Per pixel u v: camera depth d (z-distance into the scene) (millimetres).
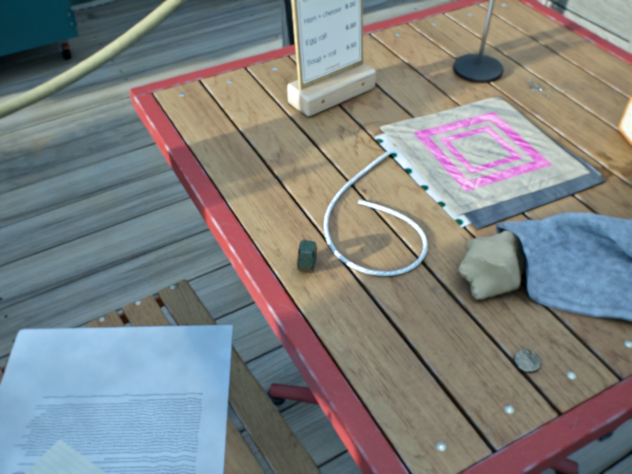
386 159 804
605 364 595
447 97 901
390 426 548
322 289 655
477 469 520
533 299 639
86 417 860
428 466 523
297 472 807
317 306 640
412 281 662
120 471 807
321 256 688
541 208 740
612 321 626
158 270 1667
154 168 1960
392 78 936
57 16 2222
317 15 813
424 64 963
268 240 705
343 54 872
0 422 855
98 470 808
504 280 629
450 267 676
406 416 555
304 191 762
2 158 1997
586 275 656
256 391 888
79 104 2204
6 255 1706
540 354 599
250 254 689
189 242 1738
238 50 2458
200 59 2412
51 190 1890
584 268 663
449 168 784
